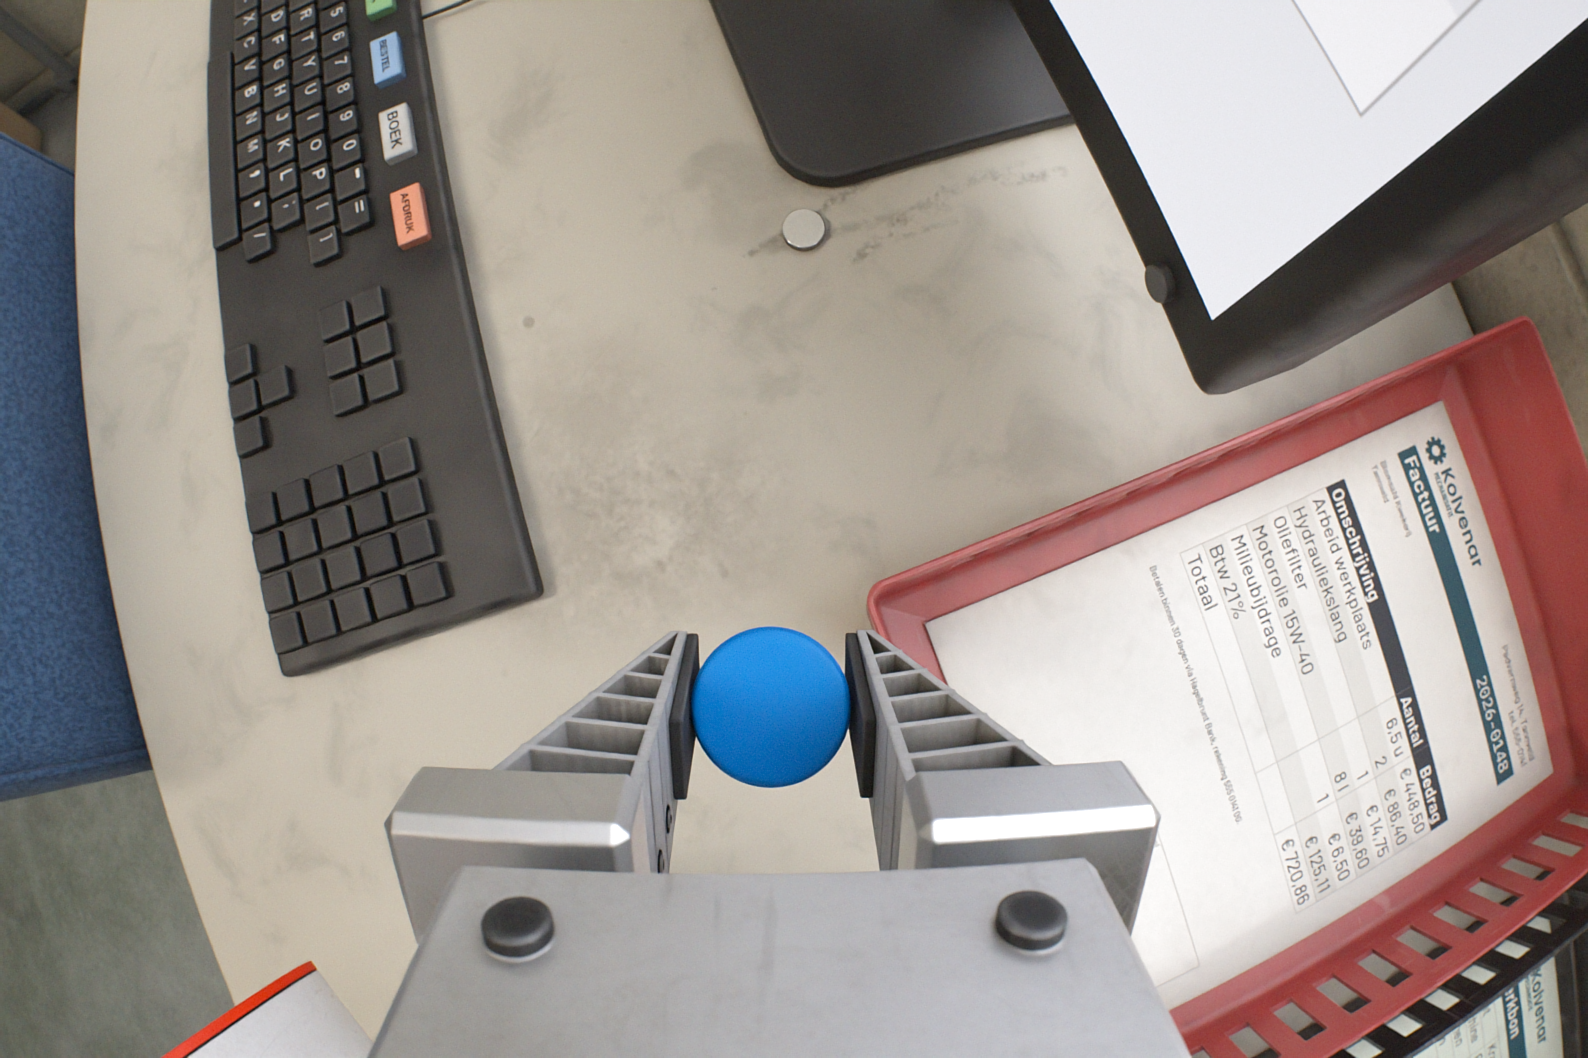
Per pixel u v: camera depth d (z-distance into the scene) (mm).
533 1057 52
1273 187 183
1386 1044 291
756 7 381
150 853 1053
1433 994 331
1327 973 326
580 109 388
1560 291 313
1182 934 339
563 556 364
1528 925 334
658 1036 54
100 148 390
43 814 1055
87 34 402
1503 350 333
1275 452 365
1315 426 366
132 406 372
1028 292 377
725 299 376
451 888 68
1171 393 372
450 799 82
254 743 354
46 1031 1009
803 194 382
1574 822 347
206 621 360
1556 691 351
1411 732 348
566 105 388
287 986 195
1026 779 88
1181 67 198
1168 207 233
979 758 105
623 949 63
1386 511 360
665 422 370
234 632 359
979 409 371
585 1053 52
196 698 356
